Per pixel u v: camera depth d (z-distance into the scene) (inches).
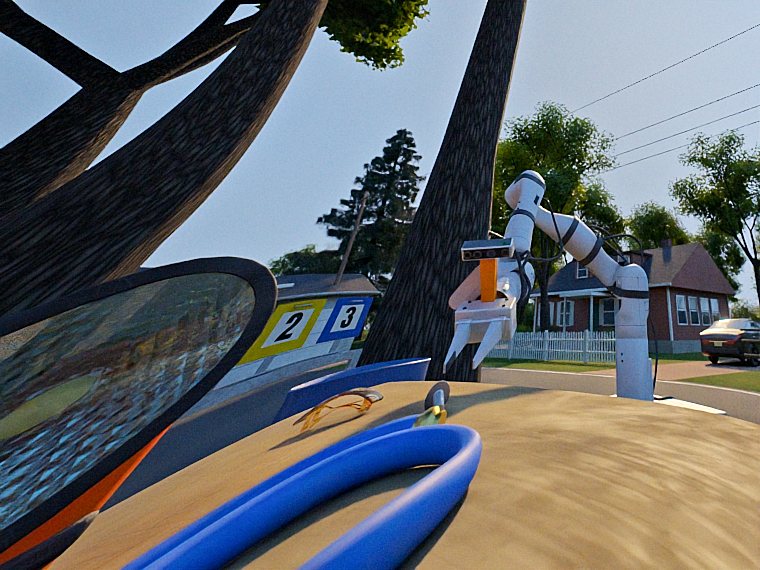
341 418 24.92
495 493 10.85
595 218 1586.26
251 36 194.23
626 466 11.77
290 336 124.92
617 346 43.28
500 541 9.18
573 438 14.12
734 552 9.11
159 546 13.80
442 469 10.06
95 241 162.33
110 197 164.98
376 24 481.20
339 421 24.24
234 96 182.56
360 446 13.95
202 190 175.18
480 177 193.58
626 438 14.09
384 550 8.99
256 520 13.17
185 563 12.75
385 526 9.04
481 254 27.92
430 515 9.62
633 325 43.46
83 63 356.22
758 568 8.94
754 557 9.16
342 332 132.01
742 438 15.26
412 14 475.98
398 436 13.90
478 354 22.33
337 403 31.15
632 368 41.46
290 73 201.38
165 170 169.28
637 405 19.47
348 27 454.91
